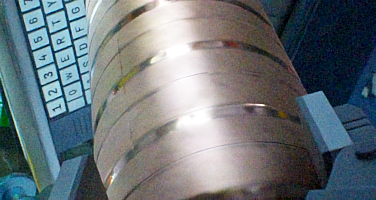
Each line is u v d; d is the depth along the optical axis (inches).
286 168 6.66
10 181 27.75
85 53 24.70
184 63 8.15
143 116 7.71
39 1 22.67
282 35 85.79
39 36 23.26
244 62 8.20
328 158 5.50
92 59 10.04
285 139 7.08
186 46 8.44
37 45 23.39
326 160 5.51
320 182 6.50
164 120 7.45
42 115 13.82
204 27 8.77
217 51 8.31
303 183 6.54
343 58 77.58
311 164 6.88
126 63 8.75
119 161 7.57
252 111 7.37
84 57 24.69
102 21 10.17
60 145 26.11
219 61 8.13
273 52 8.88
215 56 8.21
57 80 24.63
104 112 8.58
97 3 10.80
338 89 77.86
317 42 80.58
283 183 6.46
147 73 8.28
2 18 13.10
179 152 6.96
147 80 8.17
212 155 6.78
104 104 8.70
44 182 18.44
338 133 5.73
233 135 6.99
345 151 5.31
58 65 24.27
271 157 6.75
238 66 8.09
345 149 5.34
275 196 6.31
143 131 7.52
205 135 7.04
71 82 25.01
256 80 7.92
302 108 6.44
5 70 18.95
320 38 80.27
